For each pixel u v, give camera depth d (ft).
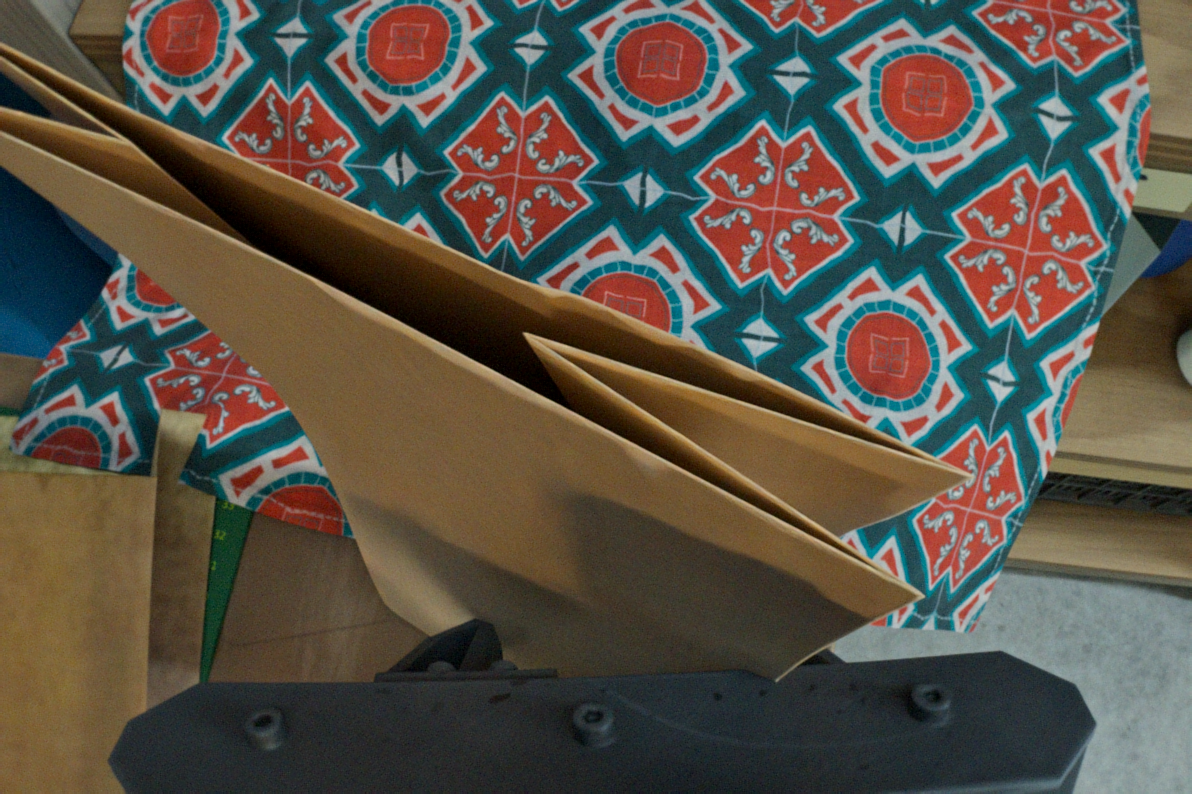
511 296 0.204
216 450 1.001
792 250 1.090
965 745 0.337
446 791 0.330
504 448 0.245
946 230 1.097
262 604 0.995
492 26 1.116
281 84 1.147
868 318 1.084
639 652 0.460
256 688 0.378
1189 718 3.562
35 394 1.060
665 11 1.115
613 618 0.425
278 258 0.337
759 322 1.066
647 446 0.205
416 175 1.146
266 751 0.348
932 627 1.096
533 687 0.376
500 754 0.345
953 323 1.100
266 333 0.284
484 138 1.123
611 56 1.097
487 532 0.414
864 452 0.178
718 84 1.085
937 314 1.099
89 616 0.866
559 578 0.413
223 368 1.077
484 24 1.118
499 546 0.427
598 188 1.094
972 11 1.102
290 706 0.369
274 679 0.970
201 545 0.990
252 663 0.976
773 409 0.196
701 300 1.067
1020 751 0.332
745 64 1.085
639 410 0.174
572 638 0.509
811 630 0.254
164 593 0.952
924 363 1.082
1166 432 2.167
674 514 0.208
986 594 1.156
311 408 0.414
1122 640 3.674
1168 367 2.215
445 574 0.556
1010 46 1.080
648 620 0.390
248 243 0.255
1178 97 1.060
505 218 1.115
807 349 1.060
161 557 0.956
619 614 0.411
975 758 0.331
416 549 0.553
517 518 0.344
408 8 1.132
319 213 0.217
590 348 0.221
